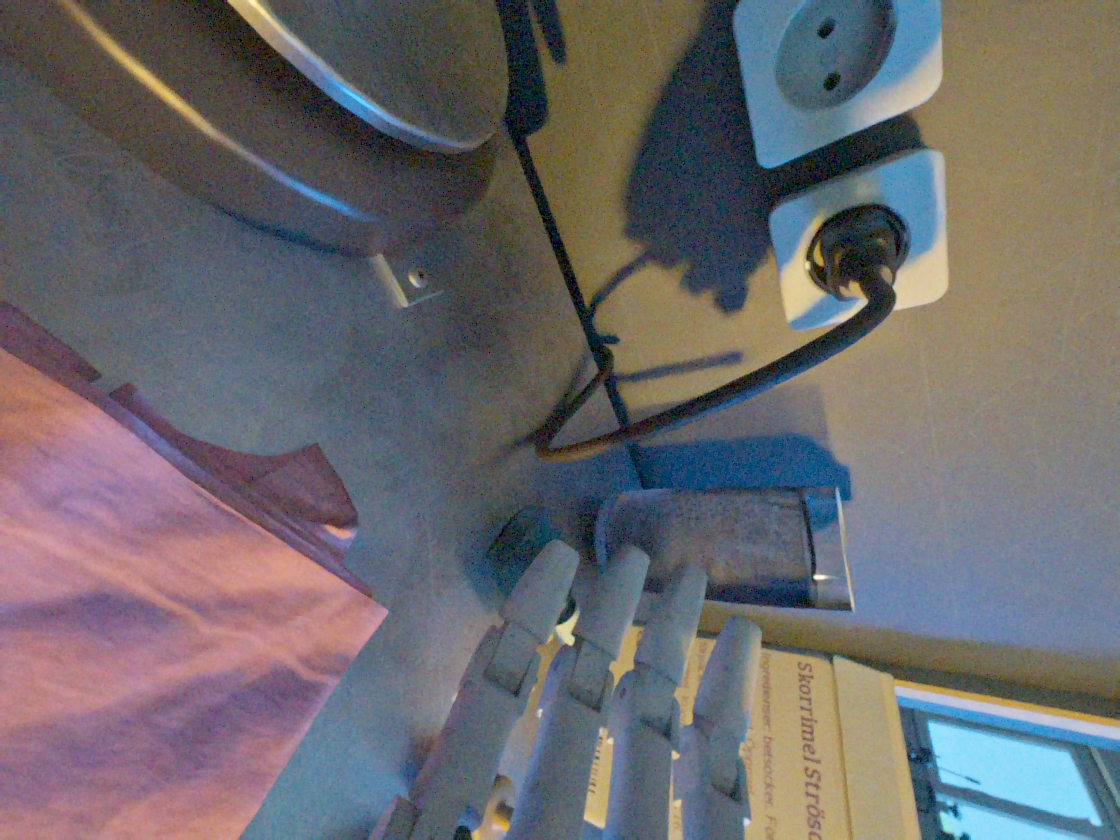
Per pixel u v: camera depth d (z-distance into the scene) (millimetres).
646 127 236
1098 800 2638
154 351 106
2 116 90
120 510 90
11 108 92
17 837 76
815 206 186
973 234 200
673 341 293
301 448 131
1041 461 235
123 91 92
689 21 206
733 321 269
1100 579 252
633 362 315
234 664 104
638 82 227
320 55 98
